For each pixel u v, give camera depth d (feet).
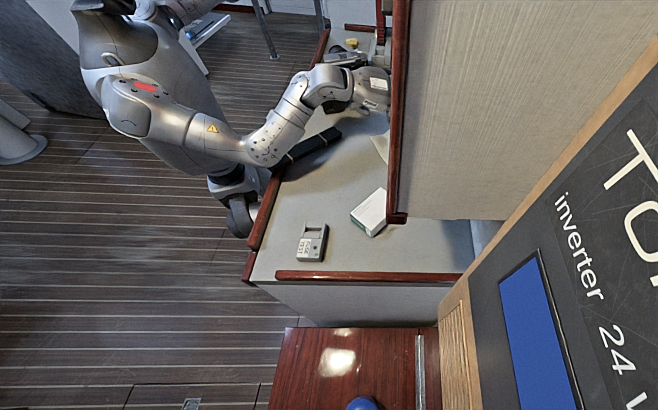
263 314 4.121
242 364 3.755
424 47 0.443
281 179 1.997
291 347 2.669
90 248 4.438
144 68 1.455
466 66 0.471
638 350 0.216
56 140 5.563
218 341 3.880
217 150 1.535
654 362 0.203
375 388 2.545
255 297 4.243
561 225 0.321
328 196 1.953
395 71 0.466
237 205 2.501
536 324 0.360
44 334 3.749
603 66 0.473
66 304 3.970
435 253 1.782
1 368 3.511
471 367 0.657
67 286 4.102
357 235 1.805
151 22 1.726
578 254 0.290
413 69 0.475
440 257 1.769
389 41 2.930
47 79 5.099
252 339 3.929
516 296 0.420
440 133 0.605
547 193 0.354
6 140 4.983
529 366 0.374
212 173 2.327
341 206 1.917
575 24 0.415
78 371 3.562
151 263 4.390
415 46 0.441
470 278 0.678
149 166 5.410
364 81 1.692
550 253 0.342
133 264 4.358
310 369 2.583
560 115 0.564
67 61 4.640
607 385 0.245
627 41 0.437
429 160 0.683
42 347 3.668
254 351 3.851
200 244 4.631
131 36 1.478
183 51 1.783
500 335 0.484
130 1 1.424
